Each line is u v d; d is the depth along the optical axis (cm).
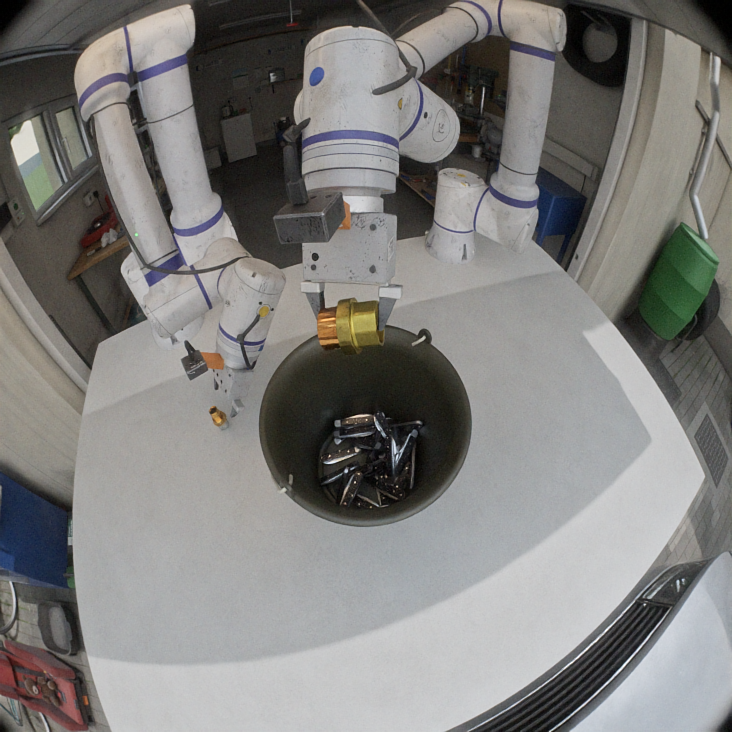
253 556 52.9
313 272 30.4
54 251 104.3
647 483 54.3
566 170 157.9
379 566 52.1
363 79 19.2
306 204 20.2
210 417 70.7
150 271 45.7
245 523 56.7
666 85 39.3
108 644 35.8
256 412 71.3
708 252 89.5
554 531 52.5
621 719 19.0
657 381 166.0
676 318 131.4
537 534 52.7
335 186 24.0
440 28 32.4
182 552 52.1
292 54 358.0
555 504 55.8
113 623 39.5
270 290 49.0
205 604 46.4
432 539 54.5
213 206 67.2
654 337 157.2
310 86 20.4
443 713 34.0
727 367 164.3
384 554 53.3
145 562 49.7
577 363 76.9
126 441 66.5
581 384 72.8
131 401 73.6
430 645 42.7
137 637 39.1
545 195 144.8
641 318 165.6
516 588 47.1
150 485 60.2
